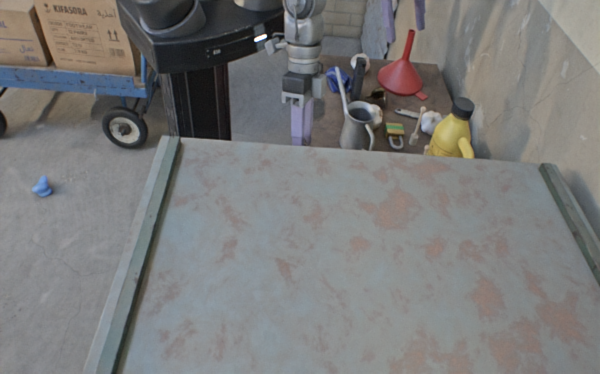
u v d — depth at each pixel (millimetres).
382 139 1163
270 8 1157
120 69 1881
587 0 783
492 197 724
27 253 1730
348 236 642
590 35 770
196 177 694
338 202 685
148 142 2222
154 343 510
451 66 1405
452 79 1391
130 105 2409
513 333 560
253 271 587
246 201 670
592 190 746
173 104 1435
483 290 600
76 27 1757
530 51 956
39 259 1717
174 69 1057
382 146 1144
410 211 686
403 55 1295
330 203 682
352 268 605
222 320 537
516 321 572
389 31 1001
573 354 548
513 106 1015
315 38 764
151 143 2219
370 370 511
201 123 1554
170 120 1535
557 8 868
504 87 1061
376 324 551
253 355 511
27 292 1620
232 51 1102
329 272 597
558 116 848
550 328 570
